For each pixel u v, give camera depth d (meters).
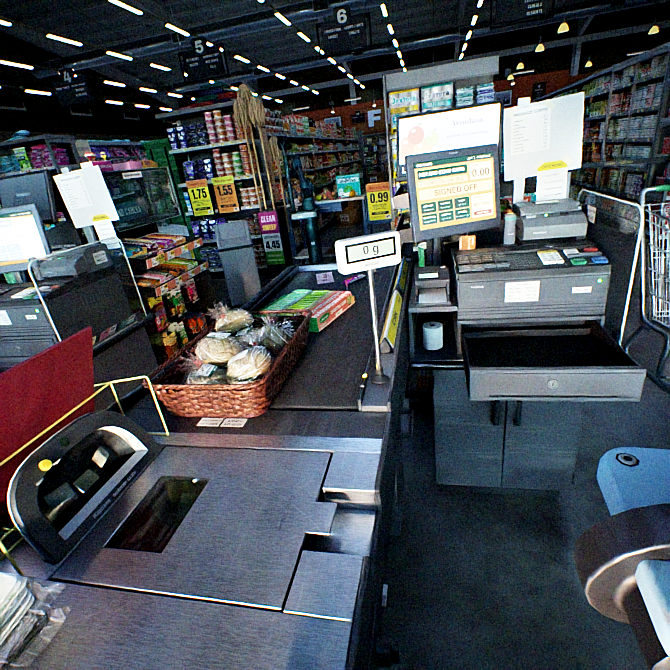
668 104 4.213
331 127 9.376
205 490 0.668
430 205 1.449
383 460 0.680
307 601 0.479
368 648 0.495
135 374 2.169
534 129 1.496
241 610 0.479
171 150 5.008
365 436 0.745
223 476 0.694
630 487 0.101
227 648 0.443
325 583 0.496
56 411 0.674
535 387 1.037
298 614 0.468
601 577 0.091
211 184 5.547
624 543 0.087
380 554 0.613
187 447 0.781
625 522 0.089
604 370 0.981
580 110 1.447
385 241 0.768
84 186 1.957
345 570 0.509
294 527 0.578
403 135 1.610
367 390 0.866
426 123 1.569
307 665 0.418
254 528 0.586
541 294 1.230
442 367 1.337
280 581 0.506
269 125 5.752
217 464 0.724
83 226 2.056
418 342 1.485
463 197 1.468
